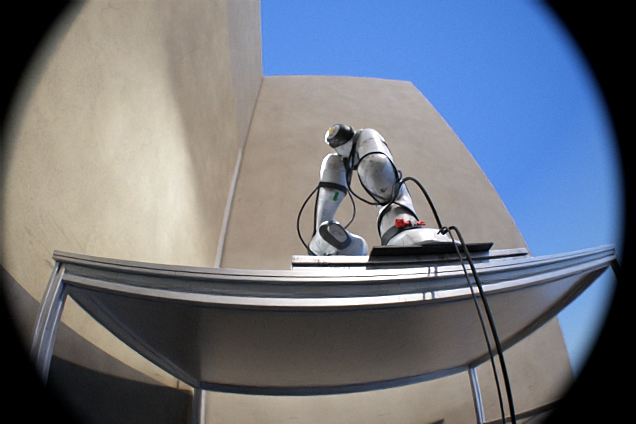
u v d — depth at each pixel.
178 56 1.291
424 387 1.599
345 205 2.846
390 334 0.701
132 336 0.689
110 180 0.812
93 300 0.515
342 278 0.472
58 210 0.539
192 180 1.696
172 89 1.285
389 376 1.255
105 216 0.782
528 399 1.340
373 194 0.827
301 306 0.441
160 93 1.152
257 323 0.593
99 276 0.428
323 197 1.061
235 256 2.388
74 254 0.434
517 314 0.786
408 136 3.857
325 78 5.386
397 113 4.371
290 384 1.233
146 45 0.927
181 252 1.488
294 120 4.047
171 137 1.340
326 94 4.773
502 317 0.766
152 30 0.943
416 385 1.617
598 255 0.546
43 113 0.438
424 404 1.505
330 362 0.889
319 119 4.084
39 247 0.452
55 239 0.521
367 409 1.518
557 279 0.516
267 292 0.454
